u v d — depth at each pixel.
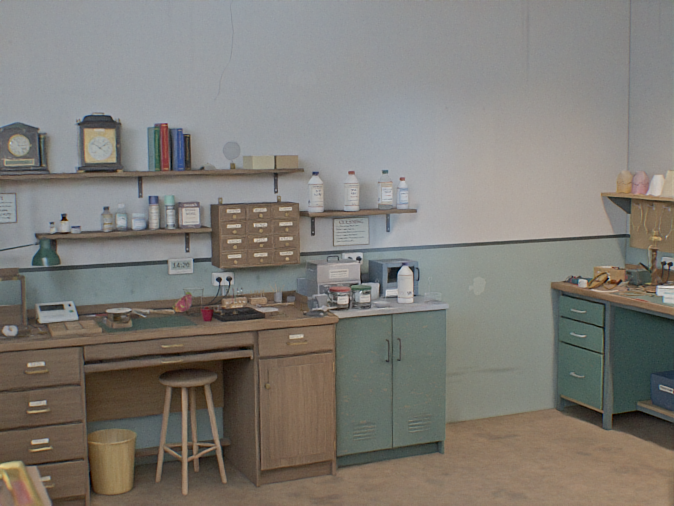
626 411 6.223
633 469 5.423
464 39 6.149
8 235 5.197
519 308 6.510
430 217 6.180
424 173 6.133
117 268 5.442
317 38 5.767
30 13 5.126
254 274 5.760
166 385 5.568
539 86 6.400
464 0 6.122
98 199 5.364
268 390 5.170
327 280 5.660
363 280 6.022
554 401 6.700
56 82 5.214
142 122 5.416
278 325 5.140
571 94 6.505
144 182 5.454
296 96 5.752
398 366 5.561
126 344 4.849
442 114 6.141
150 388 5.533
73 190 5.307
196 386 5.638
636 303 5.781
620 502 4.928
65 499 4.823
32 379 4.687
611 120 6.654
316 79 5.790
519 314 6.515
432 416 5.681
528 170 6.431
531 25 6.331
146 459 5.615
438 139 6.147
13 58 5.116
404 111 6.036
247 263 5.548
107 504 4.983
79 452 4.810
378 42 5.922
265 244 5.578
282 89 5.714
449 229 6.242
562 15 6.417
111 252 5.421
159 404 5.563
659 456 5.638
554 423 6.341
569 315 6.437
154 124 5.419
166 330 4.909
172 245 5.552
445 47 6.103
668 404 6.022
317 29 5.761
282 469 5.266
